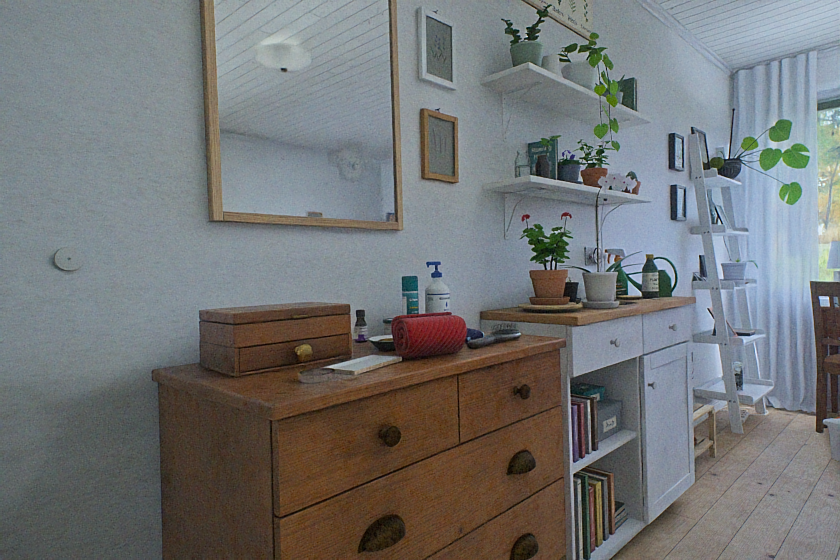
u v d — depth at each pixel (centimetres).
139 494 106.5
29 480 94.3
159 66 109.7
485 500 111.5
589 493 179.5
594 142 247.7
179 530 101.7
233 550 86.8
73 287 98.7
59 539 97.5
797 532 208.4
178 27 112.6
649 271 228.2
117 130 104.1
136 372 106.2
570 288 205.9
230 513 87.2
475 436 109.3
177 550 102.6
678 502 233.8
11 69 93.2
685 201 324.3
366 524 88.4
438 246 170.0
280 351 101.3
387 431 88.5
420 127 164.4
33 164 94.7
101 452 101.8
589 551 176.3
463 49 179.6
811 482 253.5
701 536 205.0
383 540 88.0
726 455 288.5
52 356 96.4
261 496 80.1
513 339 133.3
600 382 210.5
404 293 146.2
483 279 187.0
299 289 132.7
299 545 79.3
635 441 201.8
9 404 92.3
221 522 89.5
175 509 102.8
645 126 290.0
